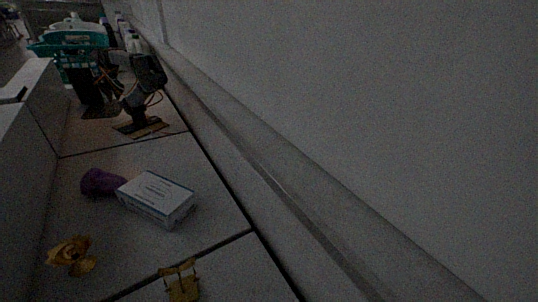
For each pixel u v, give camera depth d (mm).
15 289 467
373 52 380
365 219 442
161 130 1145
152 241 635
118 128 1089
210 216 723
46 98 968
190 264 477
